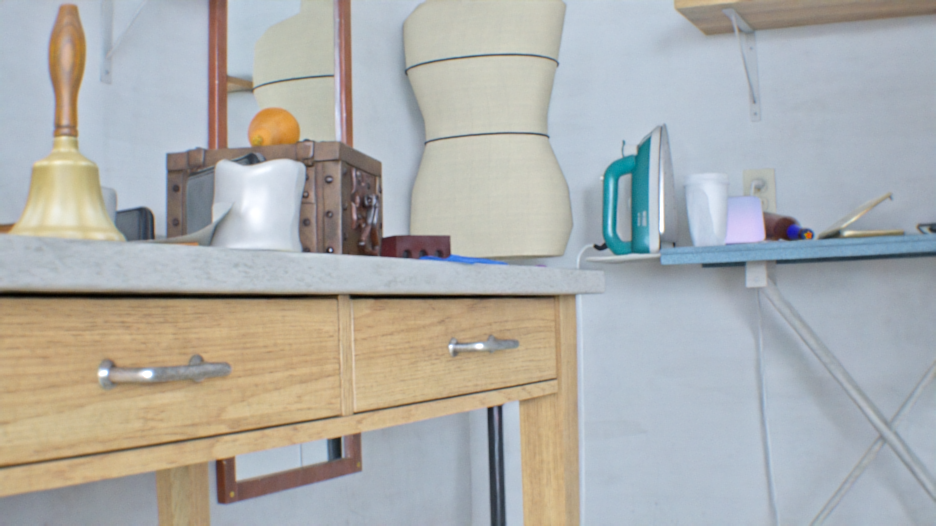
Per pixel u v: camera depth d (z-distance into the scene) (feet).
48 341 2.351
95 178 2.516
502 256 7.987
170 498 5.719
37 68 5.315
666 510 8.688
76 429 2.407
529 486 4.977
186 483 5.690
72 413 2.400
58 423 2.359
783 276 8.429
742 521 8.455
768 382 8.435
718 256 7.406
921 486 7.950
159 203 6.101
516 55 7.848
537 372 4.743
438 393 3.945
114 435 2.514
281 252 2.949
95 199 2.498
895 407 8.058
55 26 2.517
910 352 8.036
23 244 2.146
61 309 2.392
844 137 8.292
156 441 2.642
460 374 4.104
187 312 2.777
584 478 8.955
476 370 4.224
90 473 2.434
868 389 8.143
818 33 8.393
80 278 2.284
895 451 7.294
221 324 2.896
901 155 8.122
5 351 2.238
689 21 8.786
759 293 8.493
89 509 5.461
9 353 2.248
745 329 8.522
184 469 5.689
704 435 8.604
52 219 2.419
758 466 8.431
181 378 2.549
